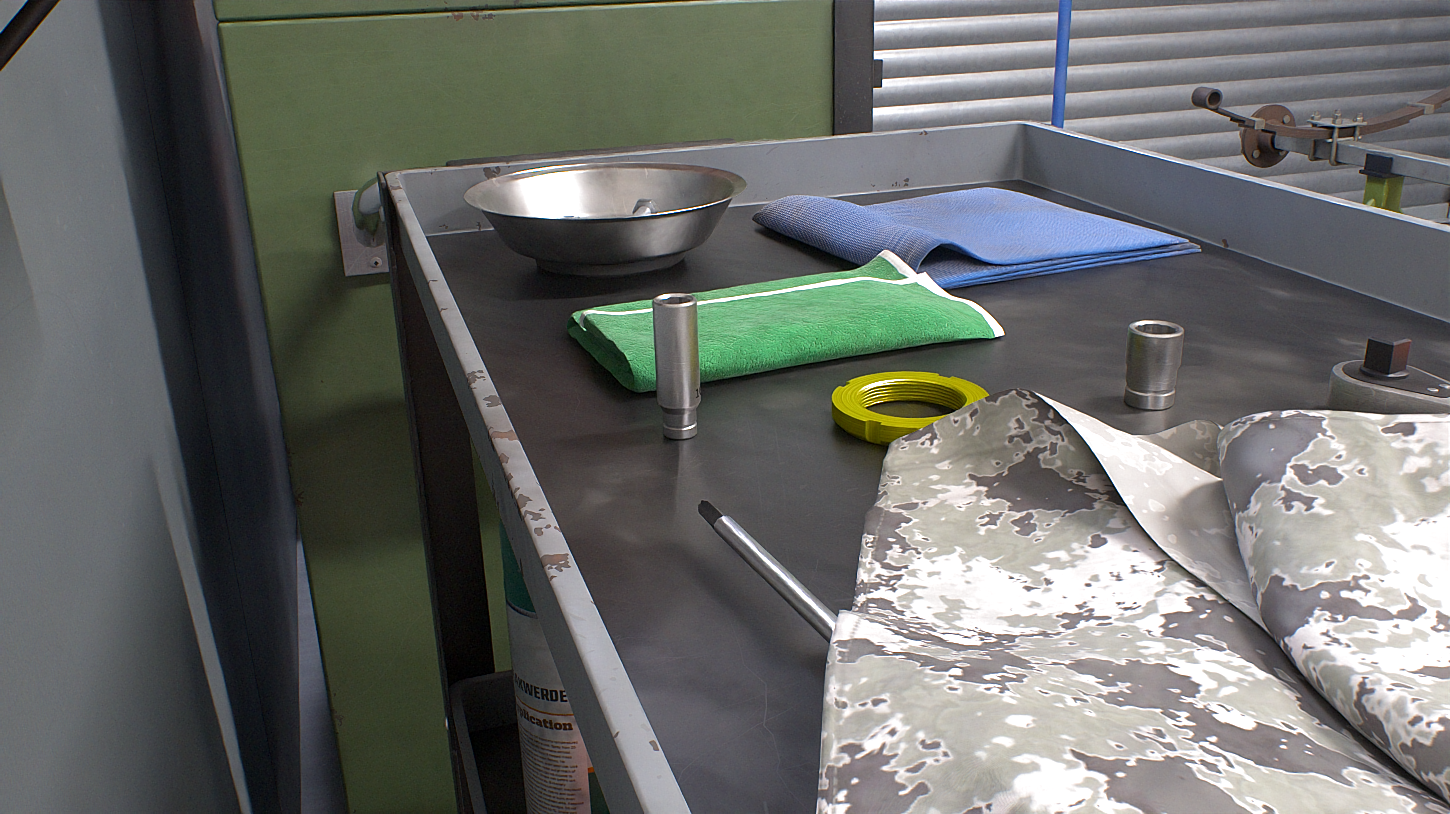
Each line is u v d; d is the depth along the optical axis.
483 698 0.867
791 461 0.422
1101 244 0.655
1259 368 0.495
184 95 1.339
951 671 0.258
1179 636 0.295
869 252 0.634
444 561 0.832
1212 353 0.513
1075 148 0.795
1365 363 0.437
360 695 1.001
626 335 0.502
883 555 0.354
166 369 0.917
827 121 0.962
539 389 0.494
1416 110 2.648
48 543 0.513
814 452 0.428
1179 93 3.690
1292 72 3.793
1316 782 0.232
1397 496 0.298
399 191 0.679
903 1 3.329
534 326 0.572
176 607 0.810
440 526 0.822
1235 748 0.241
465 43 0.861
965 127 0.837
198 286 1.210
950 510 0.378
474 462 0.965
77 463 0.586
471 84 0.871
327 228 0.873
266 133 0.840
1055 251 0.642
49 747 0.472
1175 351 0.448
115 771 0.574
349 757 1.016
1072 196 0.804
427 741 1.034
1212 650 0.287
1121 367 0.500
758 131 0.948
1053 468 0.388
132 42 0.986
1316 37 3.773
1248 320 0.553
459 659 0.860
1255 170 3.867
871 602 0.327
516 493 0.313
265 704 1.279
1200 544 0.339
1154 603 0.313
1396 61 3.897
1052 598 0.327
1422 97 3.976
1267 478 0.317
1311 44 3.780
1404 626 0.270
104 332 0.698
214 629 0.976
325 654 0.979
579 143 0.908
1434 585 0.278
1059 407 0.380
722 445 0.436
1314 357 0.505
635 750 0.214
